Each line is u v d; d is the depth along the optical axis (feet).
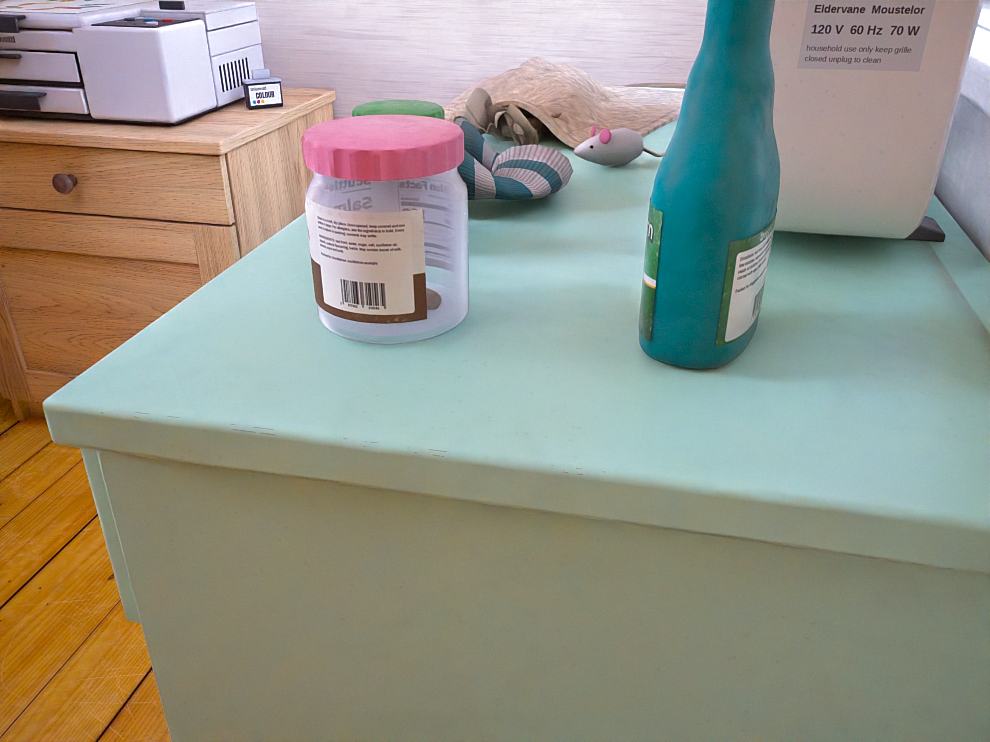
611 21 5.138
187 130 4.525
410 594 1.280
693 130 1.169
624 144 2.299
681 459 1.082
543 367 1.304
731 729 1.258
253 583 1.345
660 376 1.278
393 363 1.316
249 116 4.848
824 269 1.666
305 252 1.753
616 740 1.324
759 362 1.318
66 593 4.232
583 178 2.250
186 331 1.418
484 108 2.501
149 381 1.265
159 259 4.755
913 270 1.660
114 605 4.156
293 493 1.238
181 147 4.360
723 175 1.154
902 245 1.786
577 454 1.092
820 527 1.020
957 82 1.446
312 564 1.297
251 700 1.483
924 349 1.357
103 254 4.824
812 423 1.159
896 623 1.106
